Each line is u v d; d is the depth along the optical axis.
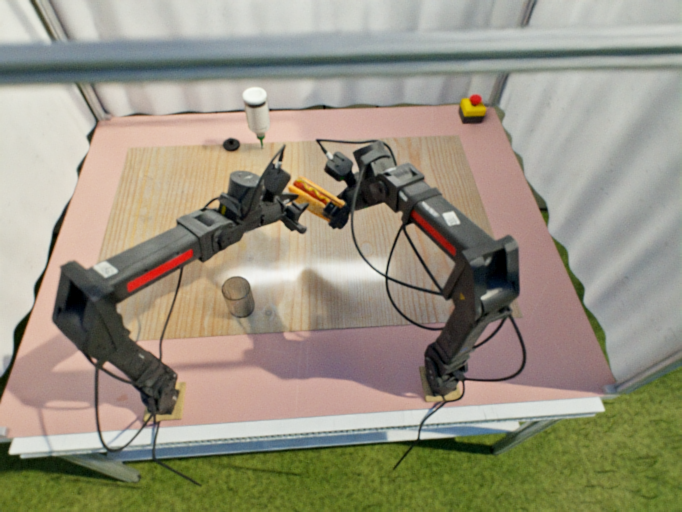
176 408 0.929
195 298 1.087
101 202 1.263
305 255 1.164
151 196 1.275
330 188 1.302
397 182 0.739
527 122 1.316
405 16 1.283
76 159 1.338
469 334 0.724
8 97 1.027
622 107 0.948
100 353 0.622
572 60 0.276
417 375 0.986
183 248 0.690
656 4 0.841
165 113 1.486
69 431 0.909
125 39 0.260
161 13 1.228
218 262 1.148
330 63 0.268
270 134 1.438
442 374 0.861
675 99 0.810
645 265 0.900
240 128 1.453
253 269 1.137
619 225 0.969
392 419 0.934
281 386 0.968
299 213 0.879
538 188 1.297
